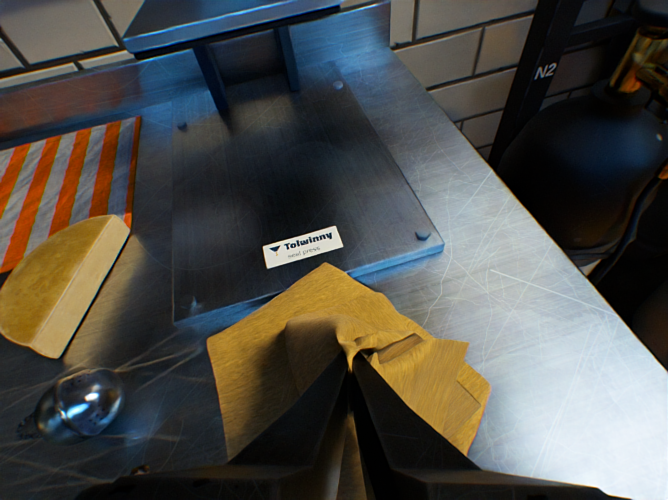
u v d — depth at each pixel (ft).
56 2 1.406
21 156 1.562
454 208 1.126
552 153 1.509
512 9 1.911
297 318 0.780
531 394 0.790
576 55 2.248
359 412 0.311
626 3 1.938
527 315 0.896
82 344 0.988
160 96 1.679
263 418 0.816
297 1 0.782
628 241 1.597
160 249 1.162
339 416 0.310
